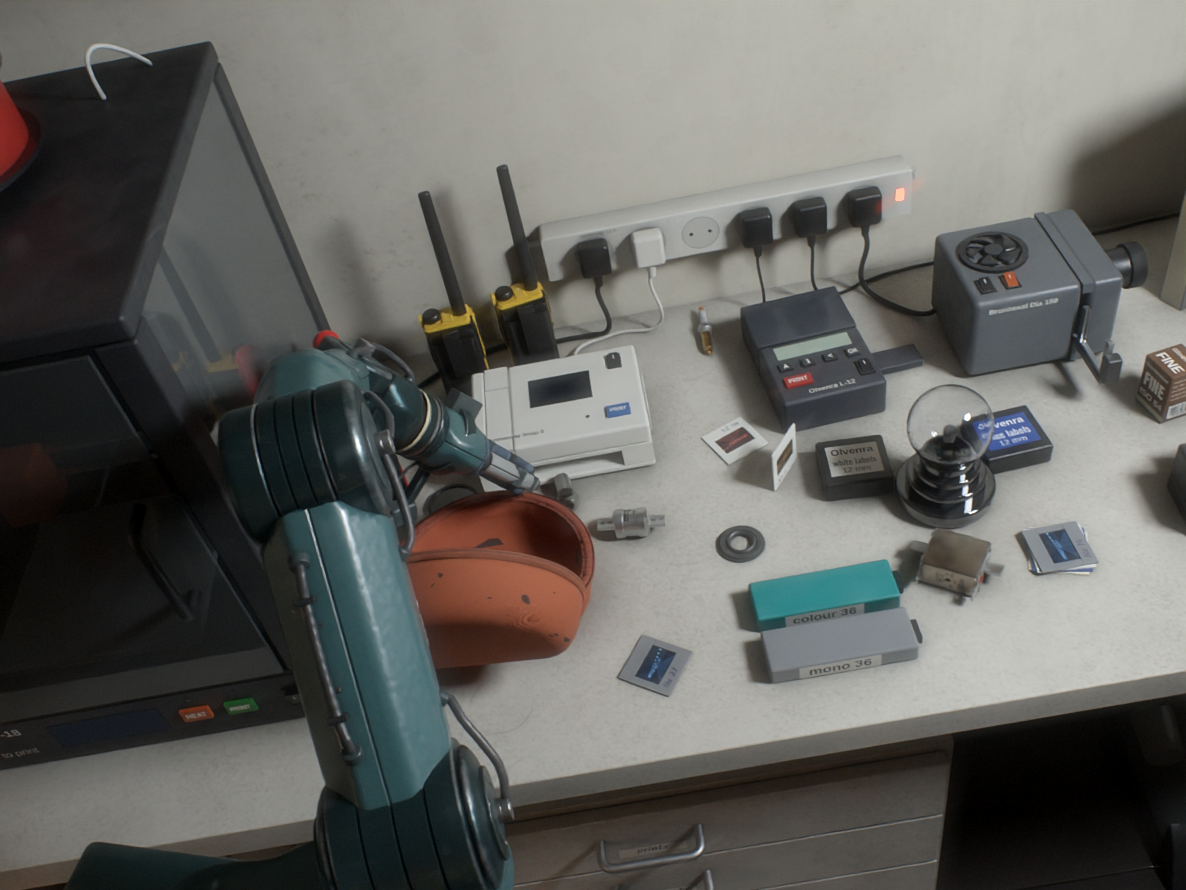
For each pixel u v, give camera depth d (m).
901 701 0.948
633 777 0.962
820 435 1.178
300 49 1.111
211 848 0.979
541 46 1.132
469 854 0.649
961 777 1.712
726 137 1.221
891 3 1.135
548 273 1.278
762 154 1.239
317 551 0.661
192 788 1.000
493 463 1.018
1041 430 1.102
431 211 1.152
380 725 0.660
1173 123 1.261
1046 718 1.757
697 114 1.199
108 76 0.973
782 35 1.147
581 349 1.339
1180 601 0.972
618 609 1.063
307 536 0.661
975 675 0.954
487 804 0.674
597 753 0.960
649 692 0.994
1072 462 1.099
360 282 1.306
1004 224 1.206
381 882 0.646
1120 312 1.235
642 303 1.365
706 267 1.337
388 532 0.686
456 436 0.985
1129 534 1.029
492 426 1.174
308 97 1.146
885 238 1.332
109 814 0.995
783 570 1.064
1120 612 0.974
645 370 1.294
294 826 0.966
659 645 1.024
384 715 0.660
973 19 1.154
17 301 0.742
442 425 0.973
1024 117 1.238
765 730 0.950
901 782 1.121
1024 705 0.940
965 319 1.159
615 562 1.103
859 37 1.156
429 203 1.145
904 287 1.324
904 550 1.057
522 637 0.916
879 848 1.218
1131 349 1.193
